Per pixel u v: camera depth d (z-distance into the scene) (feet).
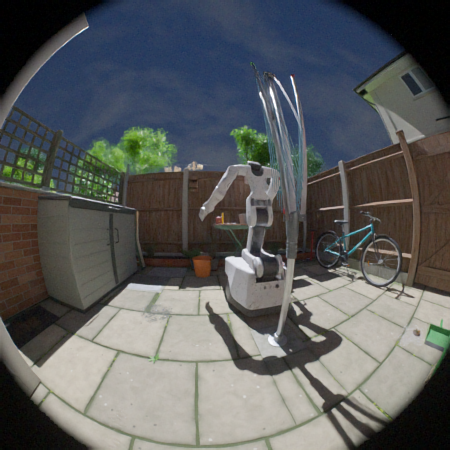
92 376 0.737
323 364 1.246
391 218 3.163
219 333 2.527
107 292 3.397
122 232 4.691
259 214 3.704
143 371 1.275
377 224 3.941
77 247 2.318
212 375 1.430
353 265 5.233
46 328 0.950
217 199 3.750
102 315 2.379
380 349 0.847
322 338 1.869
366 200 4.507
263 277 3.227
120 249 4.492
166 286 4.828
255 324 2.785
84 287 2.358
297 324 2.542
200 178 8.722
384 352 0.722
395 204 2.870
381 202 3.612
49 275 1.920
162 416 0.573
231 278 3.791
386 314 1.564
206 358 1.807
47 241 1.913
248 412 0.734
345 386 0.630
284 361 1.586
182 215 8.587
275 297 2.997
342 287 3.769
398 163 2.353
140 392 0.862
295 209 2.032
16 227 1.026
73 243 2.184
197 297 4.173
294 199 2.021
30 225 1.584
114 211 4.062
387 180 3.136
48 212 1.900
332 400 0.519
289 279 2.066
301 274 5.750
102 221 3.435
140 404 0.658
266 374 1.376
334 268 5.860
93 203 2.896
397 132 1.791
